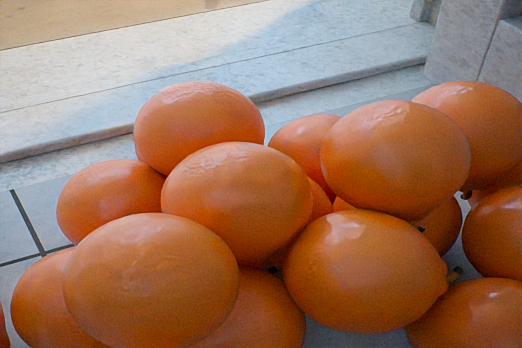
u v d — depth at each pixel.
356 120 0.339
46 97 0.544
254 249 0.324
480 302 0.324
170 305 0.268
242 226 0.314
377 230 0.315
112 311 0.269
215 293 0.277
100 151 0.507
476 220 0.366
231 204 0.312
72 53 0.618
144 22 0.665
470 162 0.342
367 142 0.327
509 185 0.406
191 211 0.318
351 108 0.554
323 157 0.349
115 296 0.268
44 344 0.329
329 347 0.374
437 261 0.323
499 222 0.354
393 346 0.375
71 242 0.434
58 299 0.326
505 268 0.353
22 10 0.683
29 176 0.484
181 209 0.322
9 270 0.416
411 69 0.601
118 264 0.271
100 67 0.600
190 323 0.274
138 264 0.270
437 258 0.325
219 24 0.663
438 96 0.384
